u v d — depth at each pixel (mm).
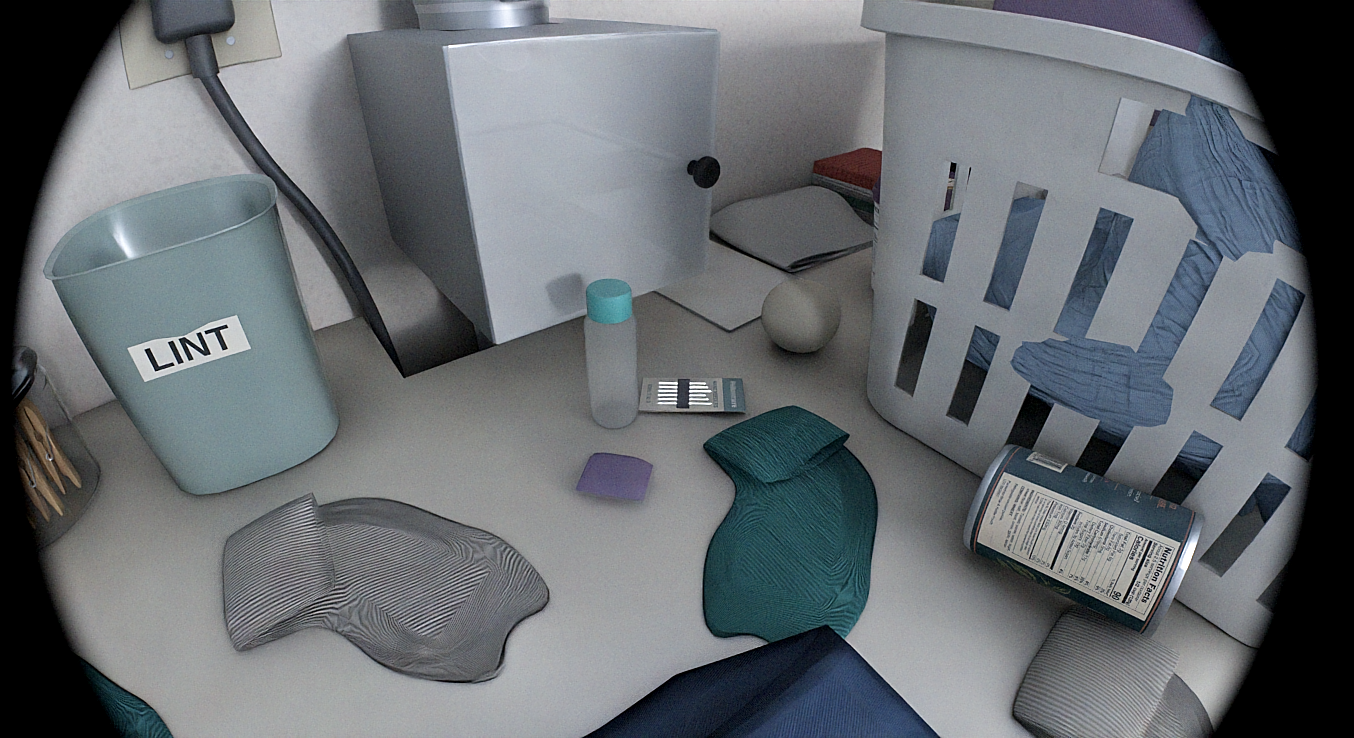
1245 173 182
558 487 360
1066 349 283
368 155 477
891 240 346
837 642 252
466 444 391
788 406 420
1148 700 230
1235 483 236
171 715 228
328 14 405
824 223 709
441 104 299
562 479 366
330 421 384
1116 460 286
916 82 283
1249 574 242
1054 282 274
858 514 341
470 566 305
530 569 307
